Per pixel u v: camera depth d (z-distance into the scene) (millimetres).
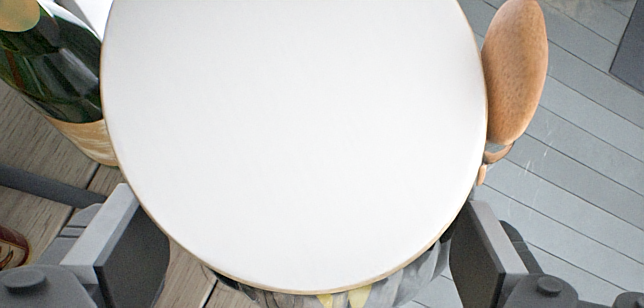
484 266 113
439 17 106
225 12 103
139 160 103
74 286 84
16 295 80
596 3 1485
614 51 1487
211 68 103
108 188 441
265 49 104
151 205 103
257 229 105
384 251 107
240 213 105
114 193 111
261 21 104
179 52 103
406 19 106
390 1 106
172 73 103
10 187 413
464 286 129
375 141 106
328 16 105
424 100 107
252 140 104
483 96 108
